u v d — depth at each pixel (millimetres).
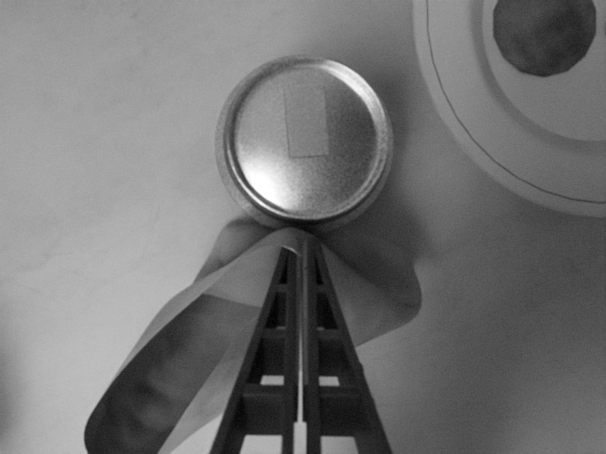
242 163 161
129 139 273
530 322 293
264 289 231
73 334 277
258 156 161
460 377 292
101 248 275
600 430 300
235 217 279
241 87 165
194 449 285
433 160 285
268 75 160
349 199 164
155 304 279
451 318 290
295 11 275
